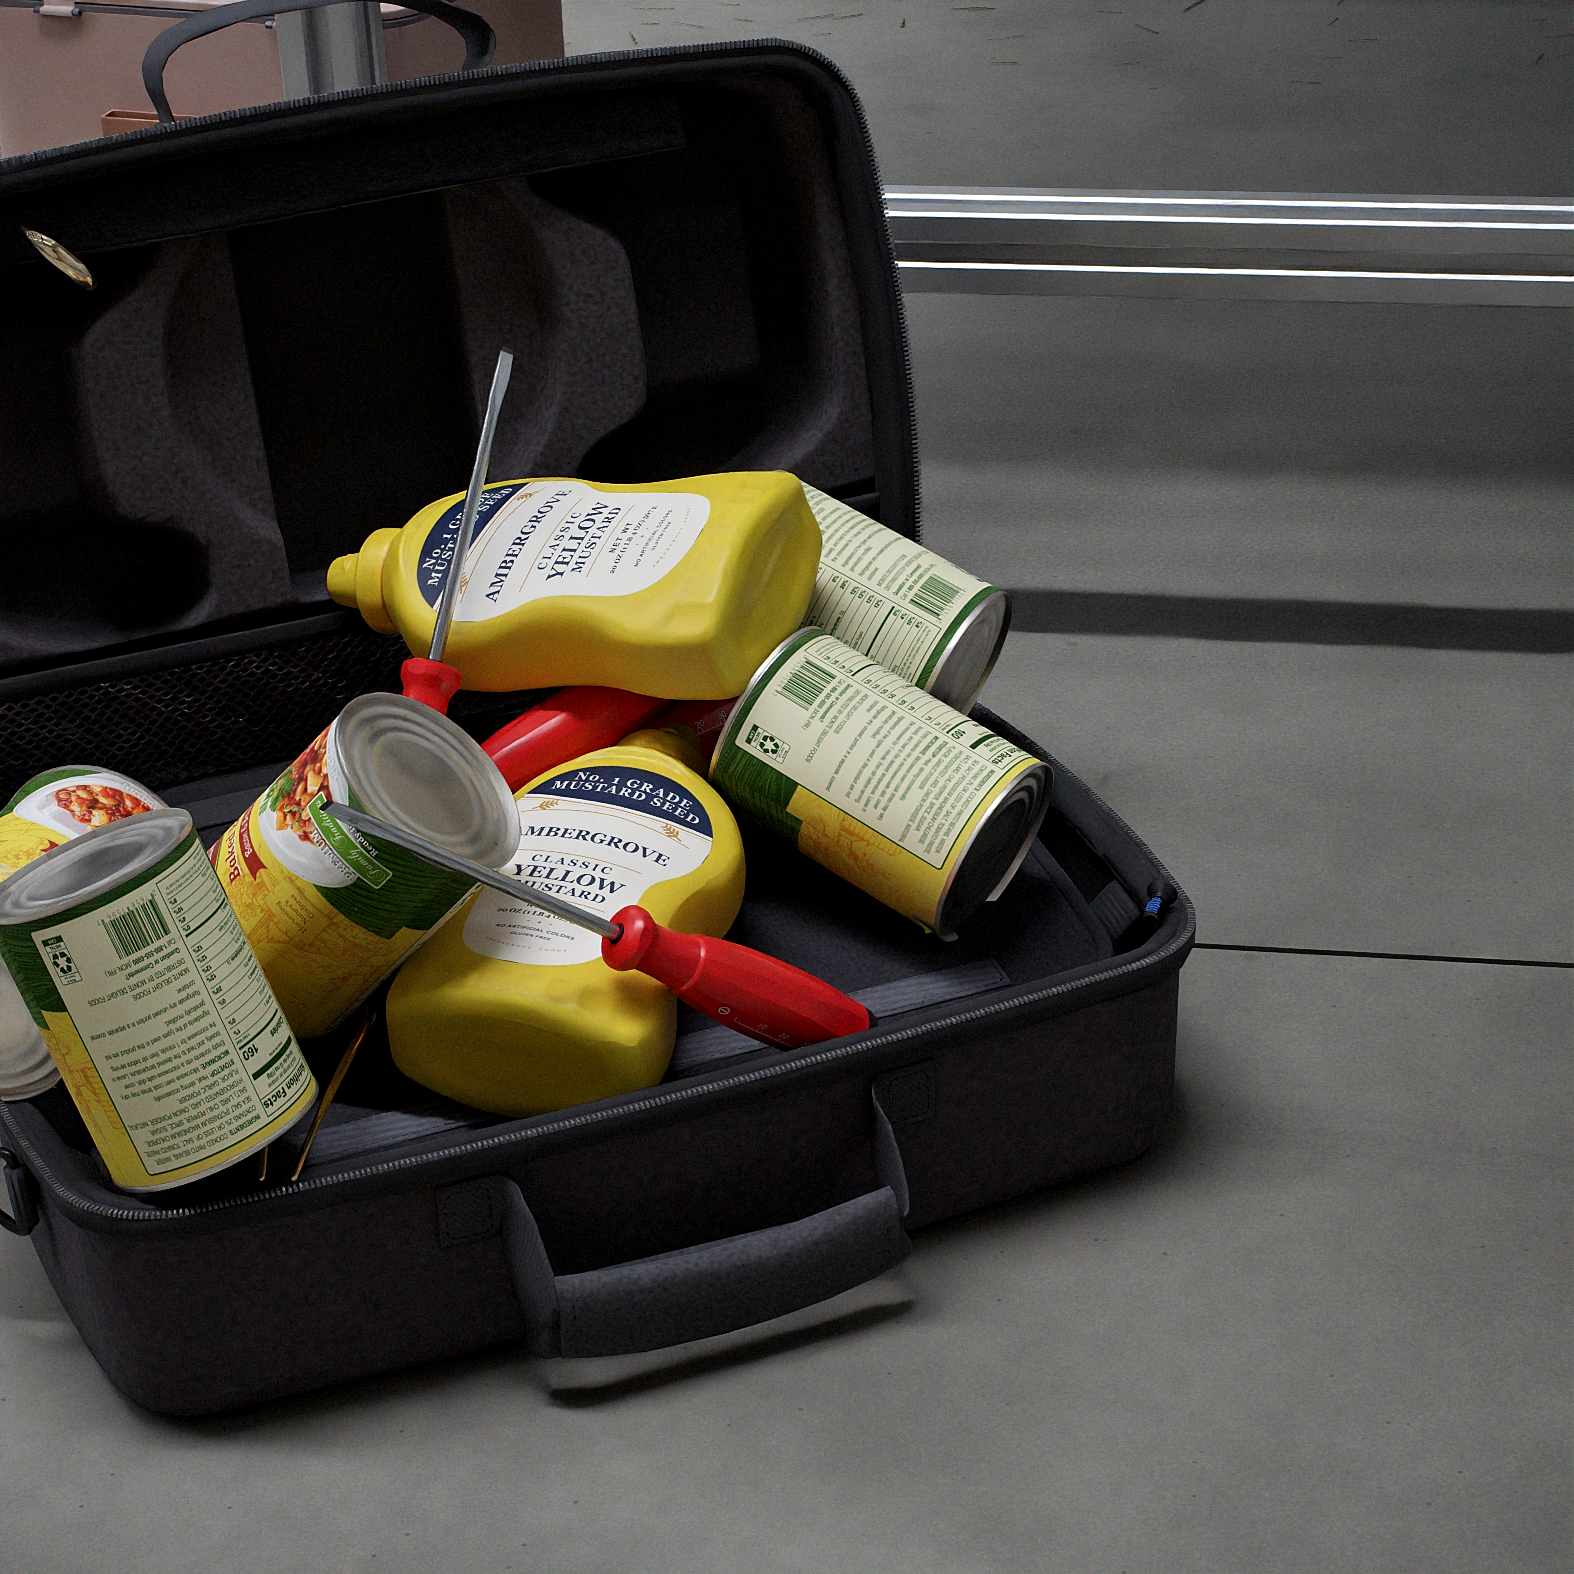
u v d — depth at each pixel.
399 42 1.819
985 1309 1.374
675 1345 1.365
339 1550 1.275
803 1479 1.295
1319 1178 1.435
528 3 1.921
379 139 1.506
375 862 1.317
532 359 1.564
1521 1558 1.239
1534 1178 1.428
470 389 1.561
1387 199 1.713
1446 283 1.695
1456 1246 1.393
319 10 1.756
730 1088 1.338
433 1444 1.322
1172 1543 1.255
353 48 1.752
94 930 1.254
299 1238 1.309
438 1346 1.349
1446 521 1.945
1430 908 1.606
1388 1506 1.266
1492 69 2.578
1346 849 1.654
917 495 1.601
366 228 1.548
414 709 1.365
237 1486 1.308
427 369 1.569
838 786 1.415
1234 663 1.817
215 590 1.523
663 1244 1.364
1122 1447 1.300
